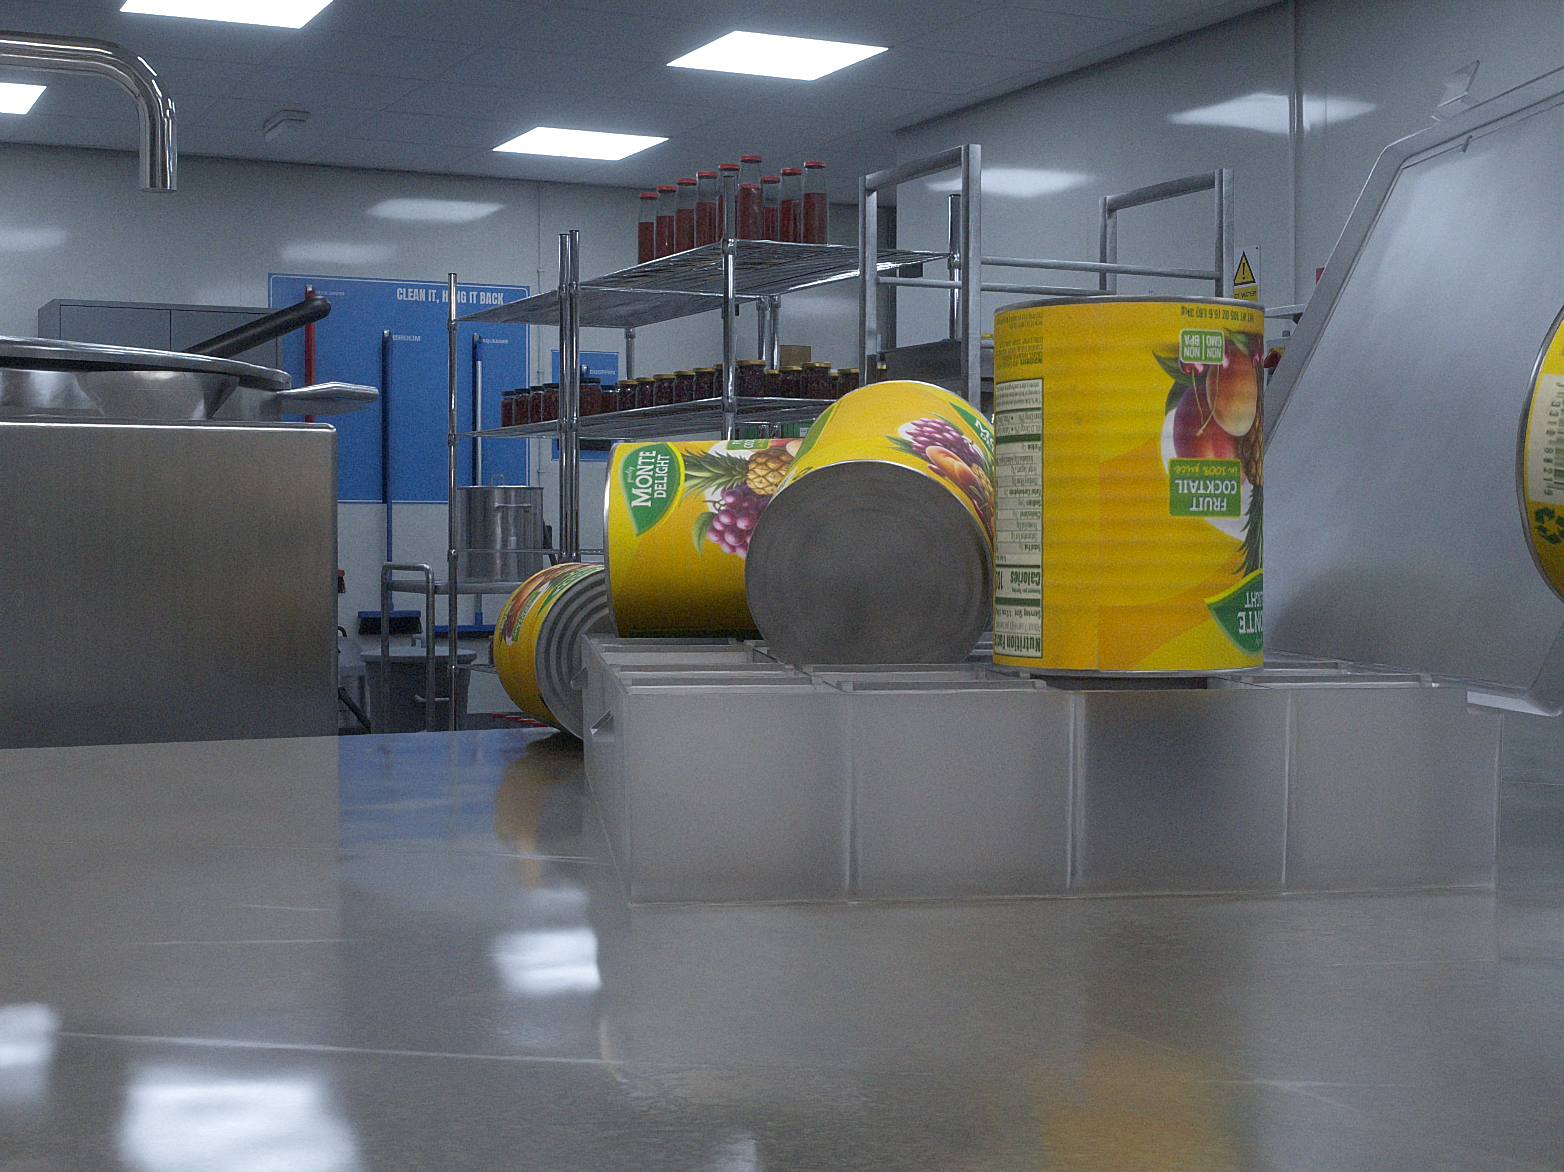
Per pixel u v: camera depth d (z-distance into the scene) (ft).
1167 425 1.897
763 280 16.893
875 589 2.161
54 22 22.037
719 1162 0.997
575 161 30.413
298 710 3.573
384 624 21.656
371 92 25.644
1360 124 20.300
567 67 24.301
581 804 2.341
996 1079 1.150
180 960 1.469
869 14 21.826
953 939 1.554
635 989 1.381
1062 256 24.796
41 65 4.040
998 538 2.000
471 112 26.877
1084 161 24.372
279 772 2.652
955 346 12.014
